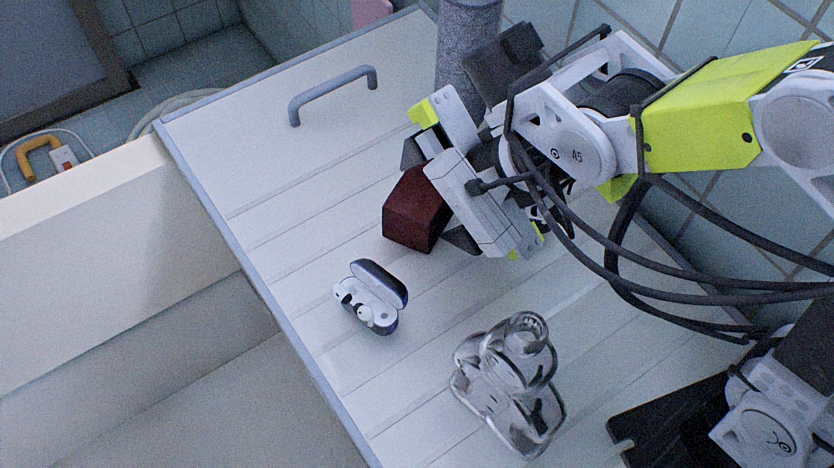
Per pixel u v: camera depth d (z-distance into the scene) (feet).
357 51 2.675
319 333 2.046
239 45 5.618
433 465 1.850
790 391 1.358
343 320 2.070
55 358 2.807
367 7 3.258
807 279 1.885
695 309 2.115
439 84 2.264
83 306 2.690
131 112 5.214
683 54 1.867
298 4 4.340
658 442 1.856
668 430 1.874
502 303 2.111
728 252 2.098
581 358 2.022
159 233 2.654
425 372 1.989
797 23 1.544
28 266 2.392
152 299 2.904
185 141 2.420
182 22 5.443
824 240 1.773
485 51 1.599
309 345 2.025
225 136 2.436
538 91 1.425
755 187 1.881
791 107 0.986
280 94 2.548
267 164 2.375
